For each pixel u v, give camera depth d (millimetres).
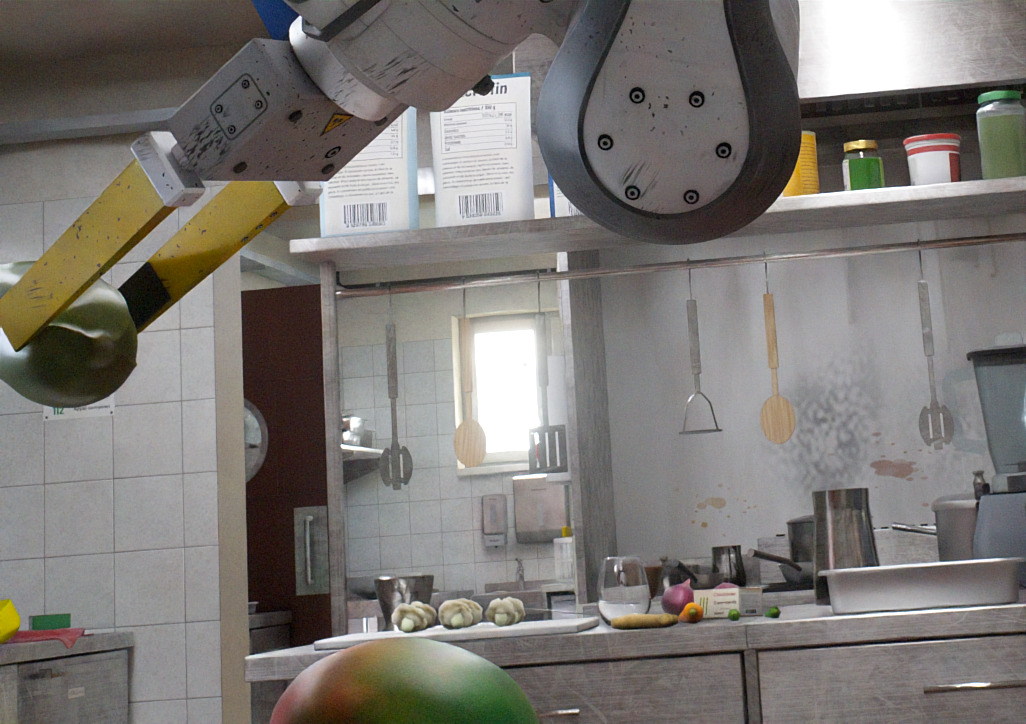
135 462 6374
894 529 5938
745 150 832
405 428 10925
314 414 8046
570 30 877
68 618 6087
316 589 7904
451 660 987
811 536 5744
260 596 7930
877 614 3422
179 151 940
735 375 6223
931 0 5357
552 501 10639
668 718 3431
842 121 5863
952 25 5338
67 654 5760
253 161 948
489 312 11013
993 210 3997
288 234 10407
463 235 3888
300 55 941
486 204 3998
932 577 3485
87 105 6636
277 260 10443
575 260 5911
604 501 6010
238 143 926
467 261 11077
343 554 3923
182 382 6410
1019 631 3392
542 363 3958
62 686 5752
